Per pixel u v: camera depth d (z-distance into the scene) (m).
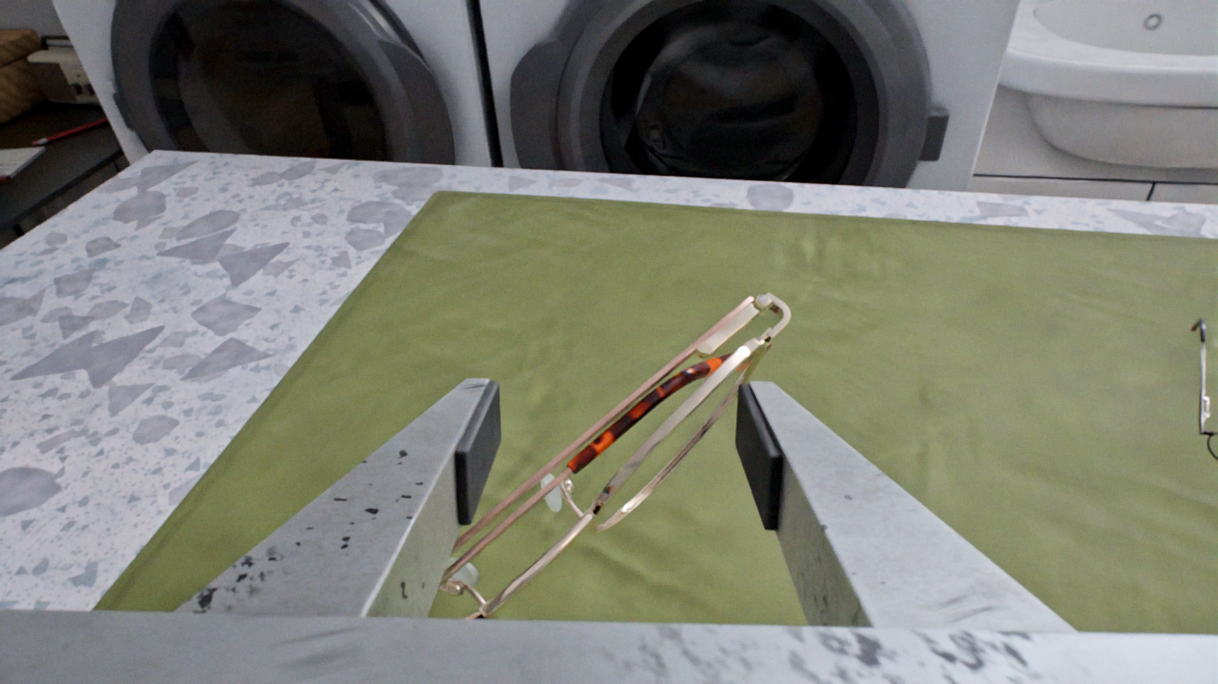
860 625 0.077
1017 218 0.654
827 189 0.715
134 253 0.703
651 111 1.415
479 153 1.035
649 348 0.548
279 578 0.081
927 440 0.463
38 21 1.776
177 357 0.576
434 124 0.981
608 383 0.521
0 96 1.439
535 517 0.436
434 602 0.397
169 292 0.647
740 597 0.388
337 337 0.581
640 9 0.834
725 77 1.358
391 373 0.544
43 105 1.516
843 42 0.820
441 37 0.943
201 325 0.606
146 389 0.549
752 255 0.634
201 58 1.179
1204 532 0.401
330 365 0.555
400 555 0.087
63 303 0.644
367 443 0.491
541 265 0.642
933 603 0.077
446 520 0.110
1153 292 0.561
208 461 0.488
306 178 0.804
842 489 0.101
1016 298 0.566
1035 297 0.566
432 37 0.945
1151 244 0.610
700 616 0.381
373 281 0.639
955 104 0.865
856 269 0.608
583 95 0.911
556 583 0.401
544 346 0.557
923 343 0.533
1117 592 0.377
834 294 0.584
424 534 0.098
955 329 0.543
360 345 0.572
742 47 1.316
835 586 0.086
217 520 0.449
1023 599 0.077
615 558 0.411
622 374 0.527
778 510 0.116
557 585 0.400
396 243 0.686
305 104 1.409
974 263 0.605
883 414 0.482
